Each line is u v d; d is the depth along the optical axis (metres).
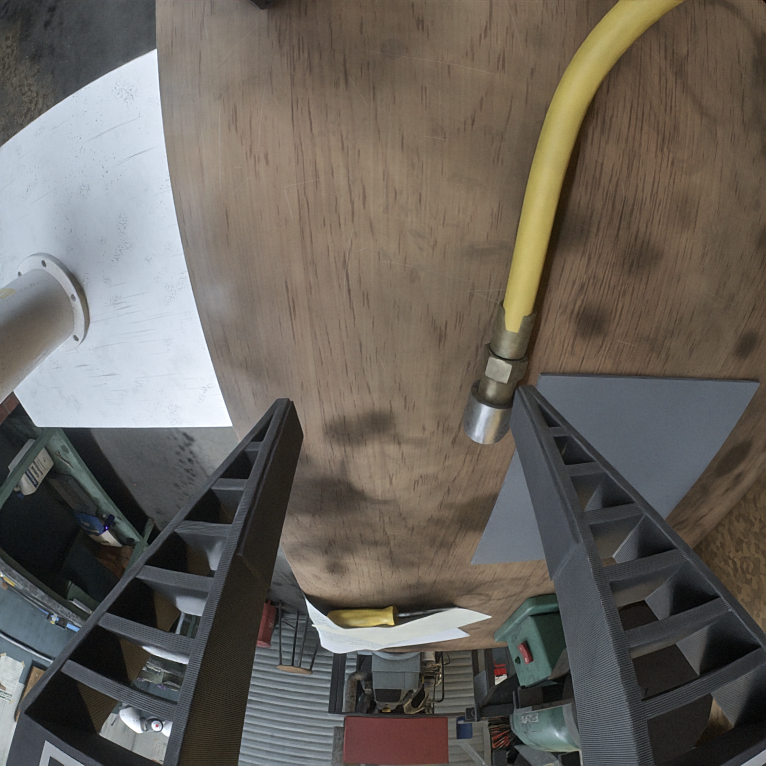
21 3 0.363
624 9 0.055
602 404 0.187
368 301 0.160
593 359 0.173
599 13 0.075
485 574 0.327
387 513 0.259
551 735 0.254
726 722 0.168
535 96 0.103
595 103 0.100
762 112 0.078
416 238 0.142
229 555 0.062
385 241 0.143
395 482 0.236
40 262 0.268
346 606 0.395
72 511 1.724
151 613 0.060
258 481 0.078
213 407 0.391
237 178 0.127
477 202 0.131
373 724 1.110
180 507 1.936
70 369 0.367
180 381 0.371
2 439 1.371
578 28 0.082
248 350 0.178
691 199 0.116
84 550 1.967
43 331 0.263
